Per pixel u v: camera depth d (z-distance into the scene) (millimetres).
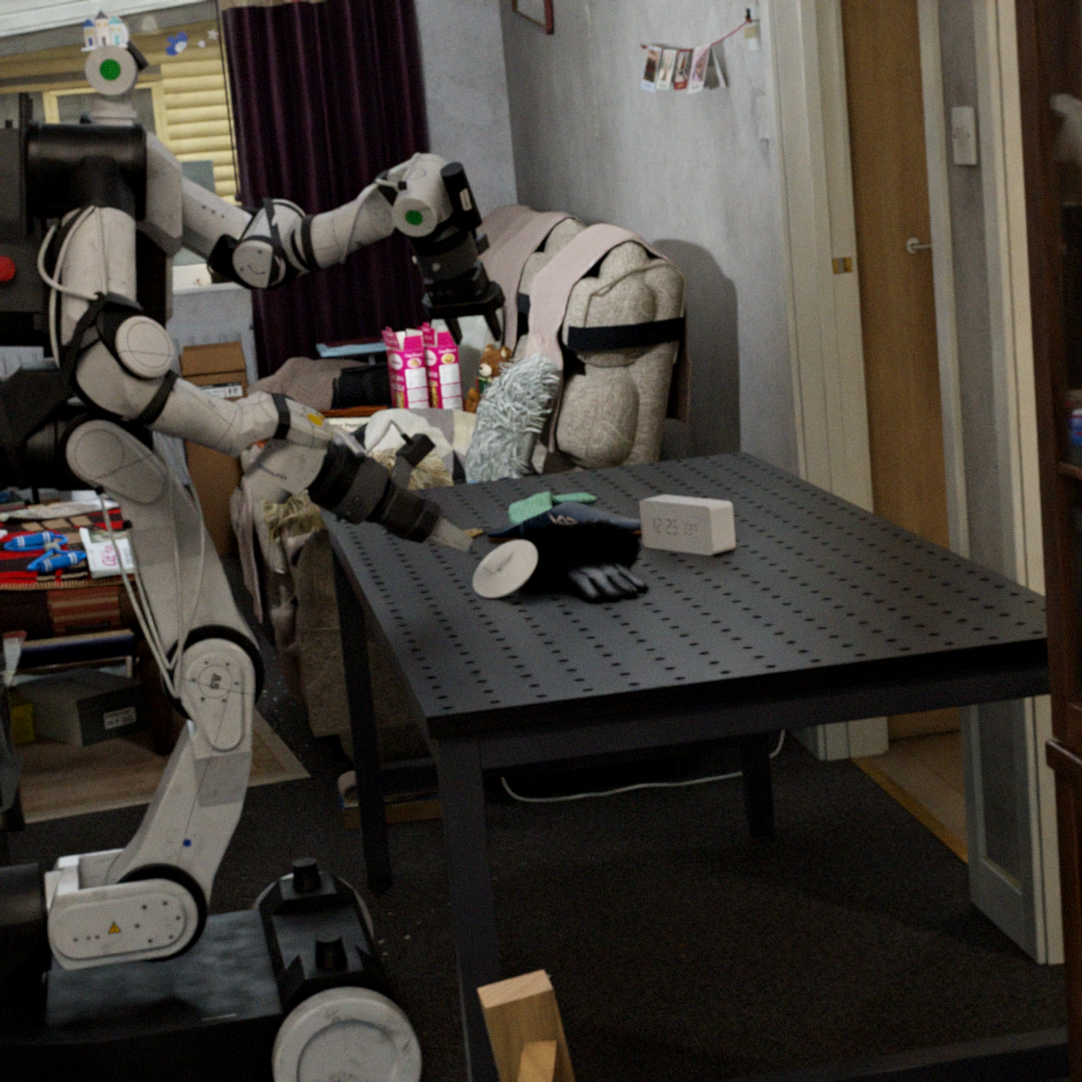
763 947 3663
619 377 4854
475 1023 2532
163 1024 3108
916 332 4638
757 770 4199
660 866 4106
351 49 7757
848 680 2530
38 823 4738
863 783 4494
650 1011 3443
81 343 2803
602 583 2997
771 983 3510
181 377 7925
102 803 4818
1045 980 3424
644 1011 3445
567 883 4060
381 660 4649
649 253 5083
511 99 7956
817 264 4488
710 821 4341
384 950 3807
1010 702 3518
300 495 4600
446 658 2723
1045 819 3442
